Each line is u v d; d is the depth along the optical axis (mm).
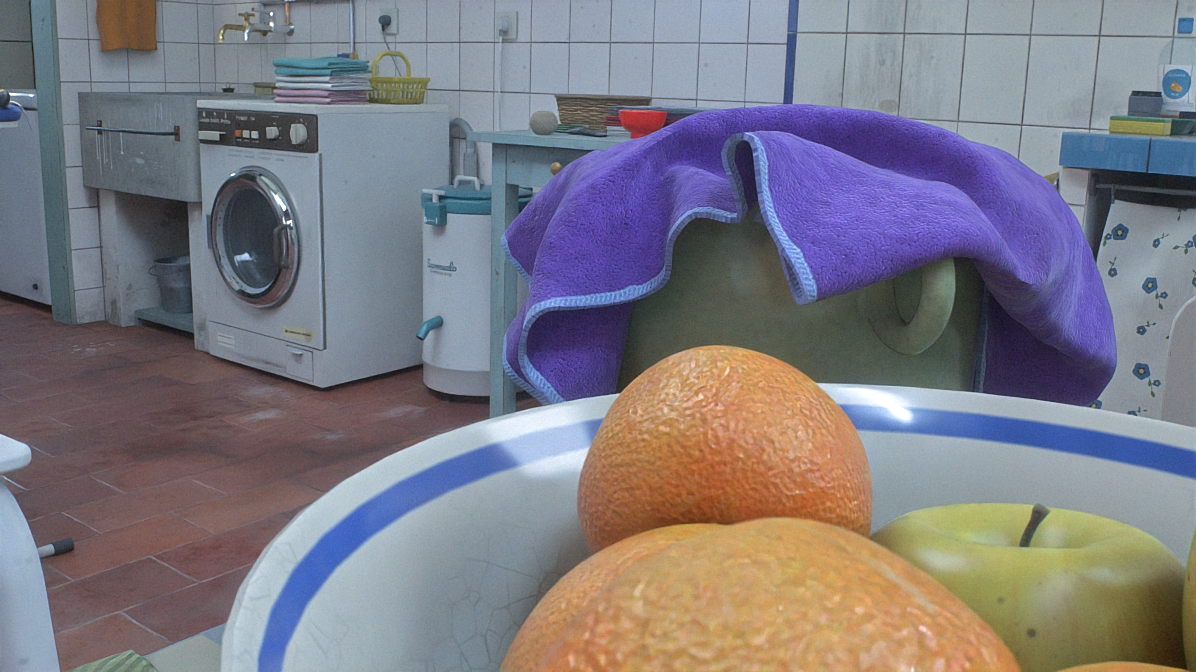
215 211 3461
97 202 4127
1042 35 2485
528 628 187
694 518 212
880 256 302
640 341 373
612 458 220
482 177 3617
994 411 289
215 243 3490
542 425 267
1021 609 190
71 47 3948
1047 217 351
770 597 111
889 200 317
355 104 3292
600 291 343
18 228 4331
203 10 4340
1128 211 1937
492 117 3549
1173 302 1908
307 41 4048
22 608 789
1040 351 419
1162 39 2331
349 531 210
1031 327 370
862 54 2756
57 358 3649
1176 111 2173
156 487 2548
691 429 213
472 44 3552
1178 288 1897
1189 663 183
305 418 3100
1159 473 269
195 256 3733
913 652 107
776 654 105
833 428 221
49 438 2856
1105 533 216
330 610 196
